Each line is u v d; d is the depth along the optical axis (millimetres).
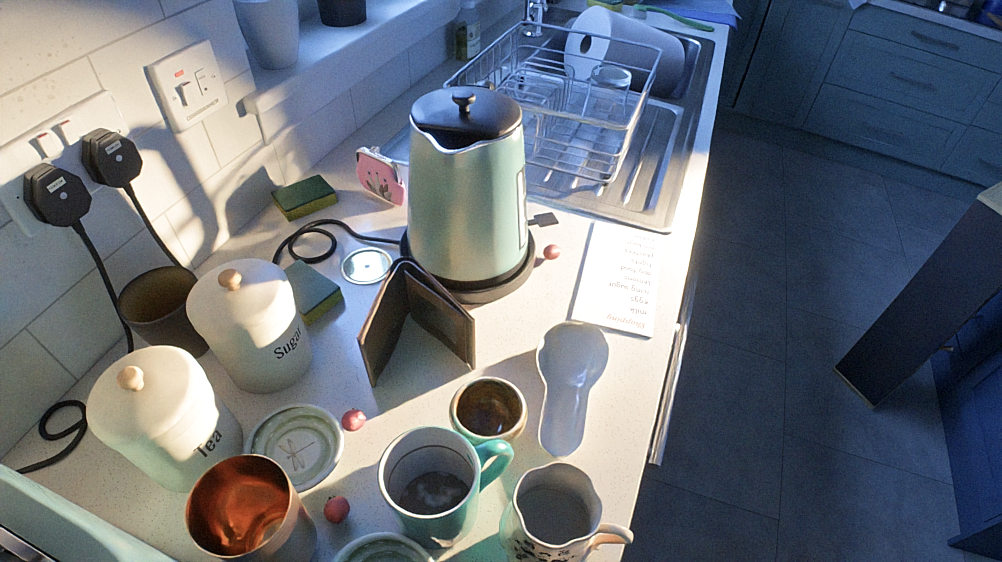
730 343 1766
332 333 584
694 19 1465
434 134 598
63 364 491
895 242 2237
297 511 355
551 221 681
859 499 1376
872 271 2081
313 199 718
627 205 790
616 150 897
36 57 378
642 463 495
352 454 485
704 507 1357
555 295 645
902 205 2462
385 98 951
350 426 480
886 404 1610
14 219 400
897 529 1311
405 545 412
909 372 1435
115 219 508
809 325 1844
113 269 523
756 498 1378
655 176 852
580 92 1002
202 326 439
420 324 591
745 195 2405
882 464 1455
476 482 378
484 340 590
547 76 1090
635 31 1181
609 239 722
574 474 398
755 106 2633
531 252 668
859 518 1336
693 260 2056
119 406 371
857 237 2240
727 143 2745
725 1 1641
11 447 450
